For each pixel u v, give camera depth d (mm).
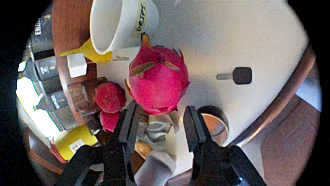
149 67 92
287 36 61
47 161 279
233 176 53
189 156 242
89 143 487
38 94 262
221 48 121
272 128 698
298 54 58
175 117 216
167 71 104
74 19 179
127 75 256
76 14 174
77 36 223
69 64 111
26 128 215
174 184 2470
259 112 118
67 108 469
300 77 58
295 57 63
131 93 137
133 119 68
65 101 359
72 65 114
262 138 789
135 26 115
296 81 64
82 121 425
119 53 244
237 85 127
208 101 162
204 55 138
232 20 96
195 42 137
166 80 105
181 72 116
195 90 168
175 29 144
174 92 117
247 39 96
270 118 97
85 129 479
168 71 105
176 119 217
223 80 136
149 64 92
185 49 150
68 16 156
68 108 477
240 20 90
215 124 140
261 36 83
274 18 62
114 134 59
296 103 489
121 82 286
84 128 478
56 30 150
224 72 131
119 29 99
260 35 84
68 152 357
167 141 267
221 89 143
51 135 423
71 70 116
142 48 106
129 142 56
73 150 386
